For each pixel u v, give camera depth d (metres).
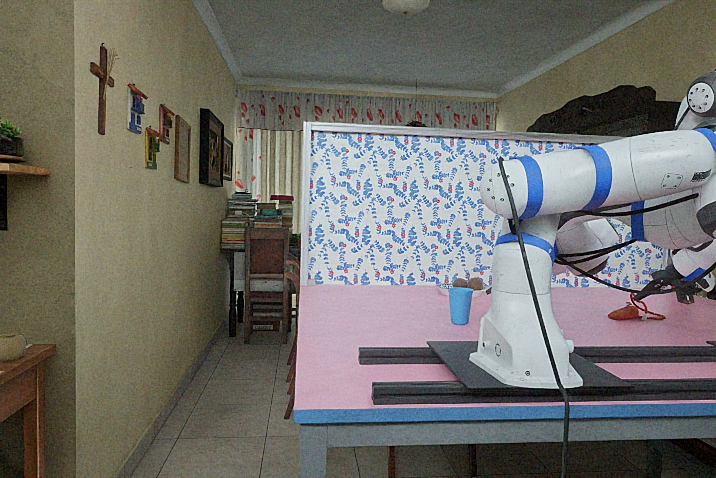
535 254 0.942
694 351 1.153
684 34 2.970
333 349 1.178
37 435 1.603
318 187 2.099
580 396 0.893
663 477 2.373
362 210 2.125
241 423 2.822
